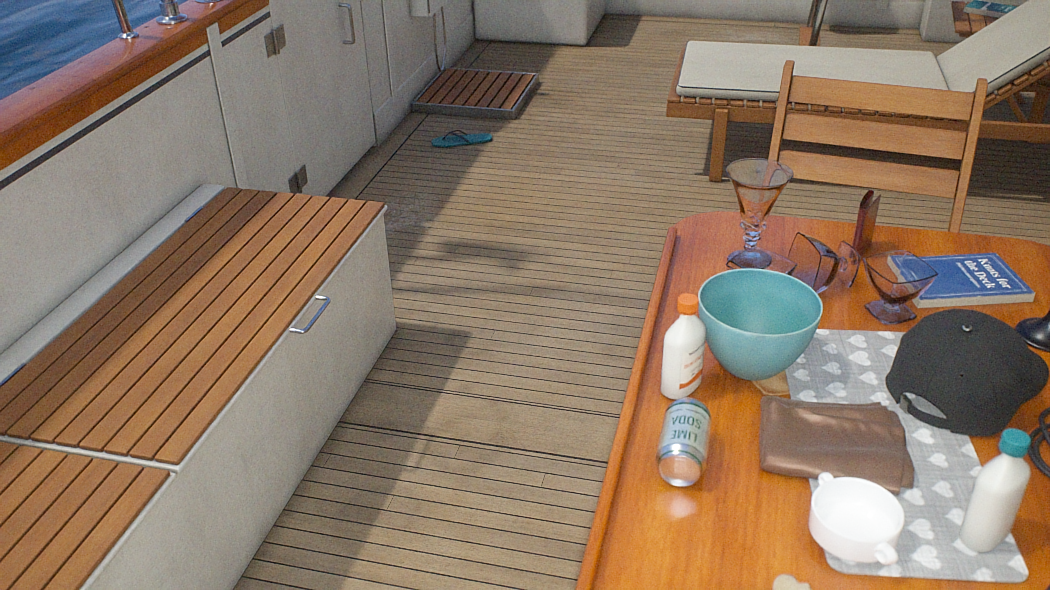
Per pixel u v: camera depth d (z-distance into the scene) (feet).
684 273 5.748
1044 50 10.763
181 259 7.985
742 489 4.223
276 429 7.255
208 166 9.301
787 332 4.988
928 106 7.317
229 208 8.741
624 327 9.554
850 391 4.763
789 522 4.054
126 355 6.858
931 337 4.508
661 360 5.027
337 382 8.284
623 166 12.670
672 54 16.333
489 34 17.040
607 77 15.472
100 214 7.831
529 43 16.984
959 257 5.732
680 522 4.067
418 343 9.400
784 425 4.440
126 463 5.908
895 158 12.696
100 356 6.854
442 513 7.482
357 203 8.770
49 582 5.162
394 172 12.666
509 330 9.553
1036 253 5.855
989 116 13.806
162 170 8.584
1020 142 13.035
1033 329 5.100
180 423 6.229
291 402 7.452
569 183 12.281
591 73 15.642
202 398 6.456
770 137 13.352
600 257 10.709
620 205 11.744
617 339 9.384
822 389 4.781
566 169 12.630
